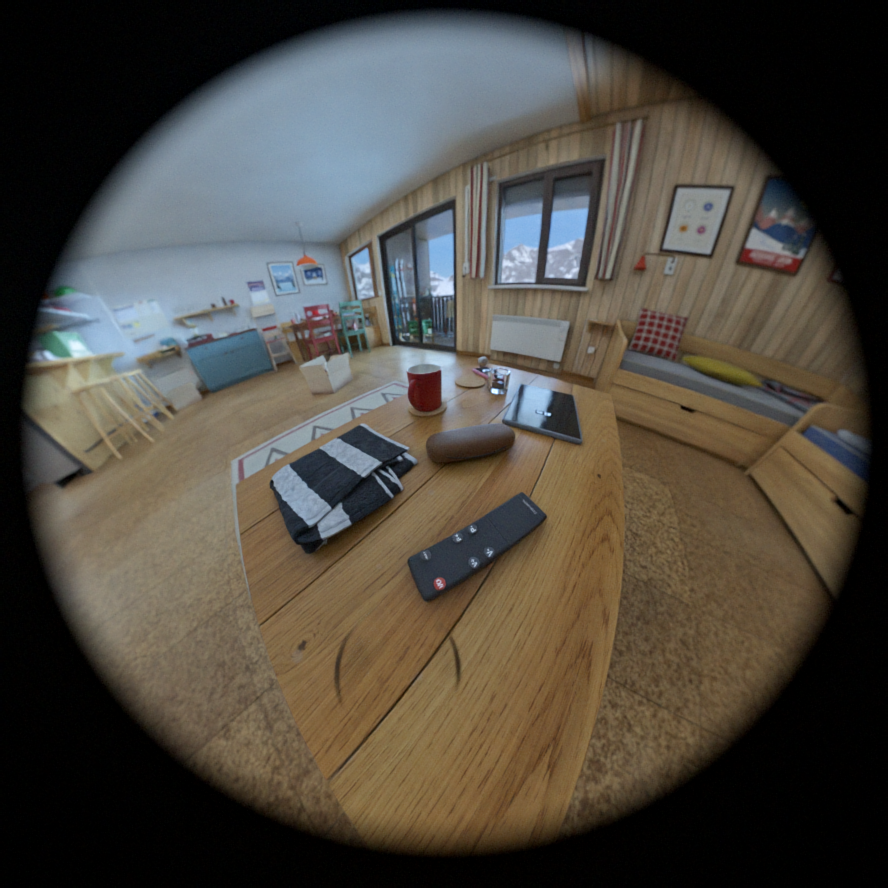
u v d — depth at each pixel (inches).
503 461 11.57
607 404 18.10
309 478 9.05
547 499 9.05
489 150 40.73
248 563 5.95
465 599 5.66
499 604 5.44
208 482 28.10
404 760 2.03
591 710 2.54
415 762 2.01
